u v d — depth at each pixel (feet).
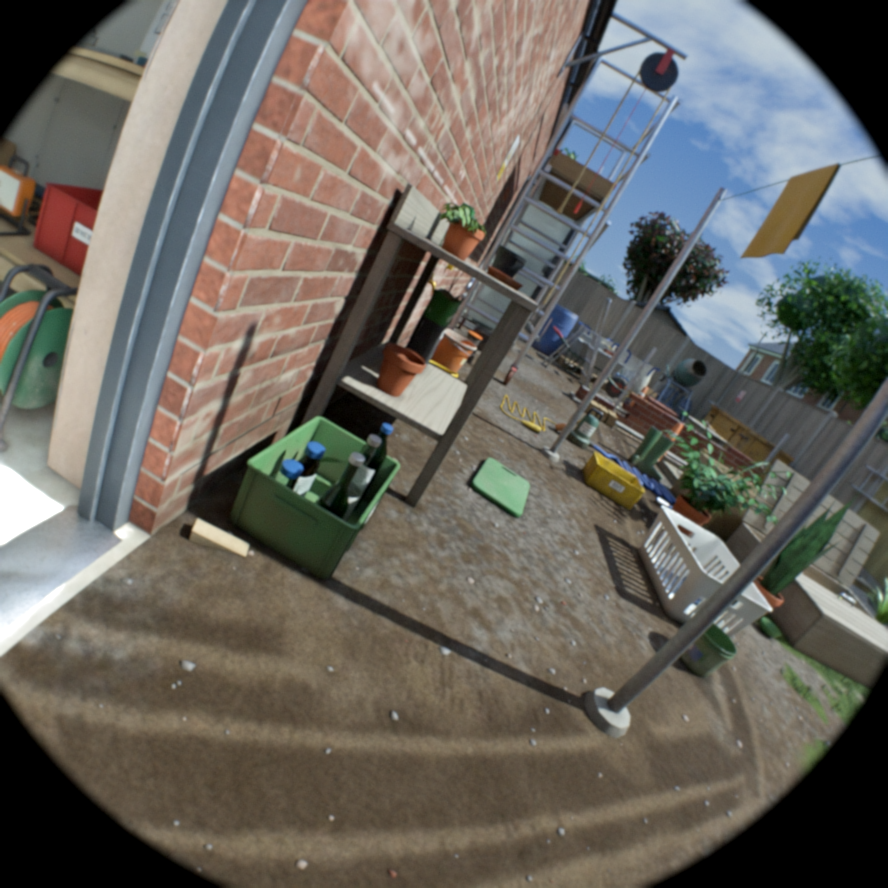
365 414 6.586
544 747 3.073
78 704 1.883
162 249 2.210
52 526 2.603
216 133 2.000
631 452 14.230
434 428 4.959
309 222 2.863
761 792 3.462
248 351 3.040
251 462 3.337
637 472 11.814
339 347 4.640
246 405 3.500
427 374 6.727
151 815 1.641
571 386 20.384
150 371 2.429
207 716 2.203
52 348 3.017
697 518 8.881
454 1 2.847
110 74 2.886
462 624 3.829
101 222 2.382
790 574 6.882
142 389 2.472
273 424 4.362
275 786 2.067
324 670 2.817
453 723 2.923
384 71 2.610
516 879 2.124
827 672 6.689
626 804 2.892
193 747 2.030
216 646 2.580
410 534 4.591
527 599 4.614
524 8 4.436
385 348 5.010
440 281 10.276
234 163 2.141
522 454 8.603
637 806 2.909
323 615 3.200
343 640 3.097
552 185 13.250
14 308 2.808
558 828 2.523
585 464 10.238
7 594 2.082
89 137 4.991
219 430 3.279
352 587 3.579
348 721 2.588
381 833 2.094
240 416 3.523
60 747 1.646
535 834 2.435
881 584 16.083
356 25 2.077
